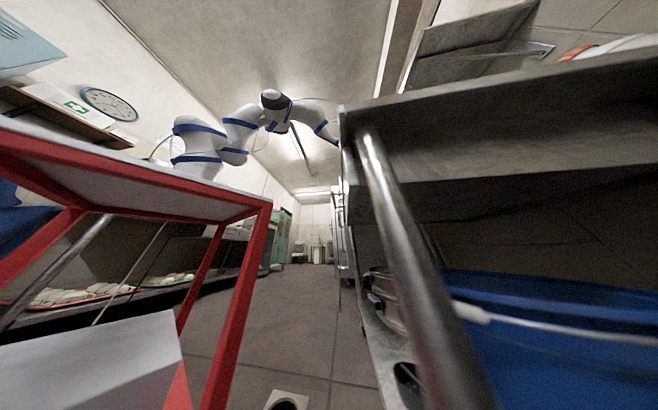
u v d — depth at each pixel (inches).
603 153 6.94
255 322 30.46
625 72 7.25
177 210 16.94
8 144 5.40
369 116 9.70
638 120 7.61
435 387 3.06
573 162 6.97
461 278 13.04
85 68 37.82
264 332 26.81
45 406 5.62
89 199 13.29
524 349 5.31
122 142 38.56
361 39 48.75
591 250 12.76
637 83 7.72
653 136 6.95
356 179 8.85
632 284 11.07
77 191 11.44
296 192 179.62
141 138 47.44
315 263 153.36
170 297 45.92
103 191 11.41
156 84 53.10
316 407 14.11
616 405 4.11
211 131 17.58
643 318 4.29
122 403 6.43
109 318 31.91
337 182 152.42
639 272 10.79
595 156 6.93
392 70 52.03
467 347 3.18
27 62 23.34
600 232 12.22
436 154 8.97
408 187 9.64
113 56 43.04
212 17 44.26
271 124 23.10
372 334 16.48
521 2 14.75
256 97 67.51
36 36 24.28
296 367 18.88
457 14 23.26
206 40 49.15
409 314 3.87
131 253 42.49
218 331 27.07
